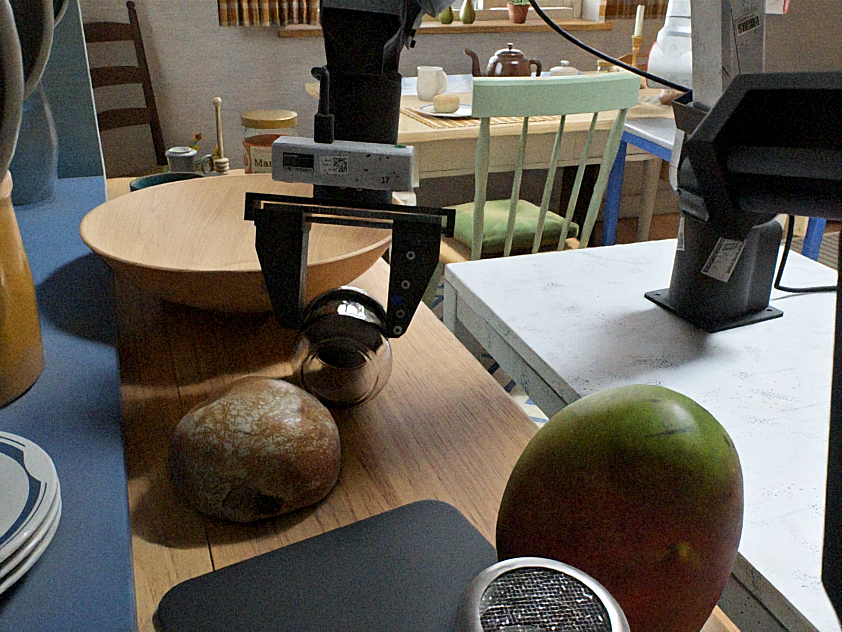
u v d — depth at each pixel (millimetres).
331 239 809
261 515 449
